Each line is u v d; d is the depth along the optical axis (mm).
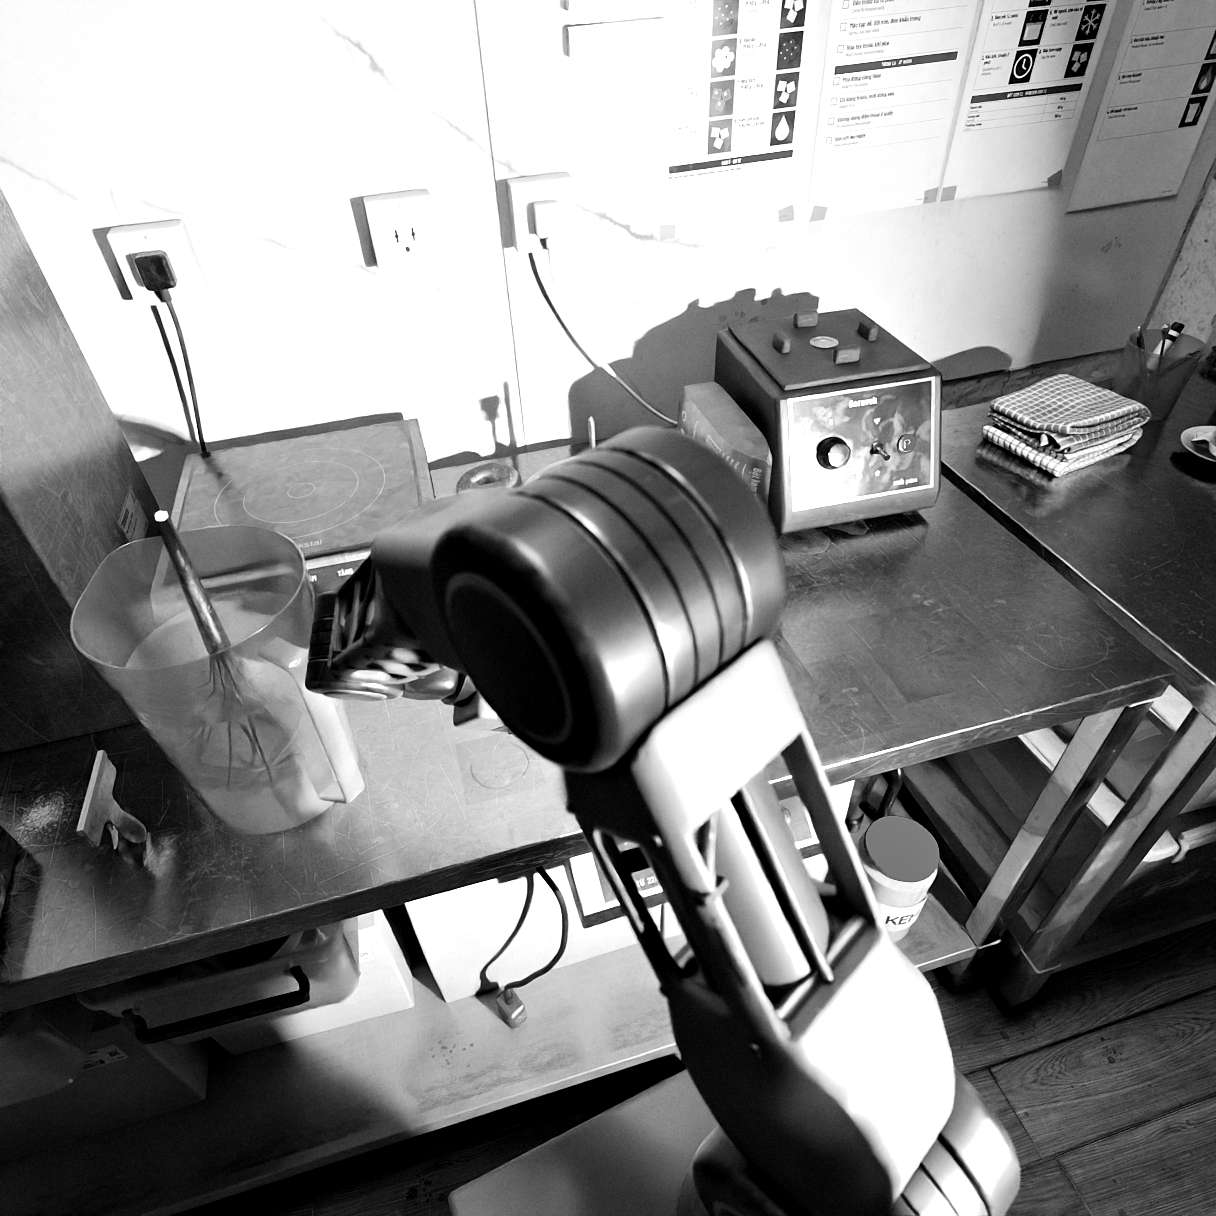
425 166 986
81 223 930
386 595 356
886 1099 292
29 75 835
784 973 292
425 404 1186
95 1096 1051
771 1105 288
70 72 842
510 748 813
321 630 544
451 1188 1197
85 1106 1061
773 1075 283
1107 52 1122
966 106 1115
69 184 903
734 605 250
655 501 243
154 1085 1076
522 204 1011
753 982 269
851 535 1056
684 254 1145
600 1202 505
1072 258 1326
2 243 771
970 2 1031
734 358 1083
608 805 272
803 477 1007
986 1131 344
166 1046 1062
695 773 251
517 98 966
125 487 949
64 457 802
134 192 924
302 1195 1201
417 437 1107
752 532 253
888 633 912
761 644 268
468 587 246
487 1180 517
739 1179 336
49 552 728
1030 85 1120
